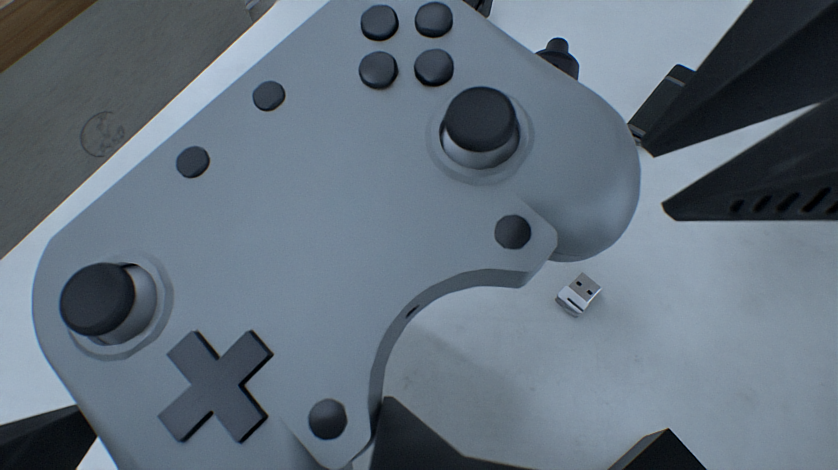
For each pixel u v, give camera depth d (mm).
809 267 258
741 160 95
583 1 360
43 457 110
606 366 234
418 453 93
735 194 95
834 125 82
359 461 216
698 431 220
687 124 111
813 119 85
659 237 267
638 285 254
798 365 234
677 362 235
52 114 379
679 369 233
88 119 406
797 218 98
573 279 256
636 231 269
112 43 396
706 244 265
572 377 232
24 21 326
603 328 243
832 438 219
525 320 246
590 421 223
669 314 246
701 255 262
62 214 277
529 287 254
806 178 84
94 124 413
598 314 247
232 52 338
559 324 244
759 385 230
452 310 248
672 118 112
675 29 345
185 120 309
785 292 251
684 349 238
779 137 90
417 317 247
